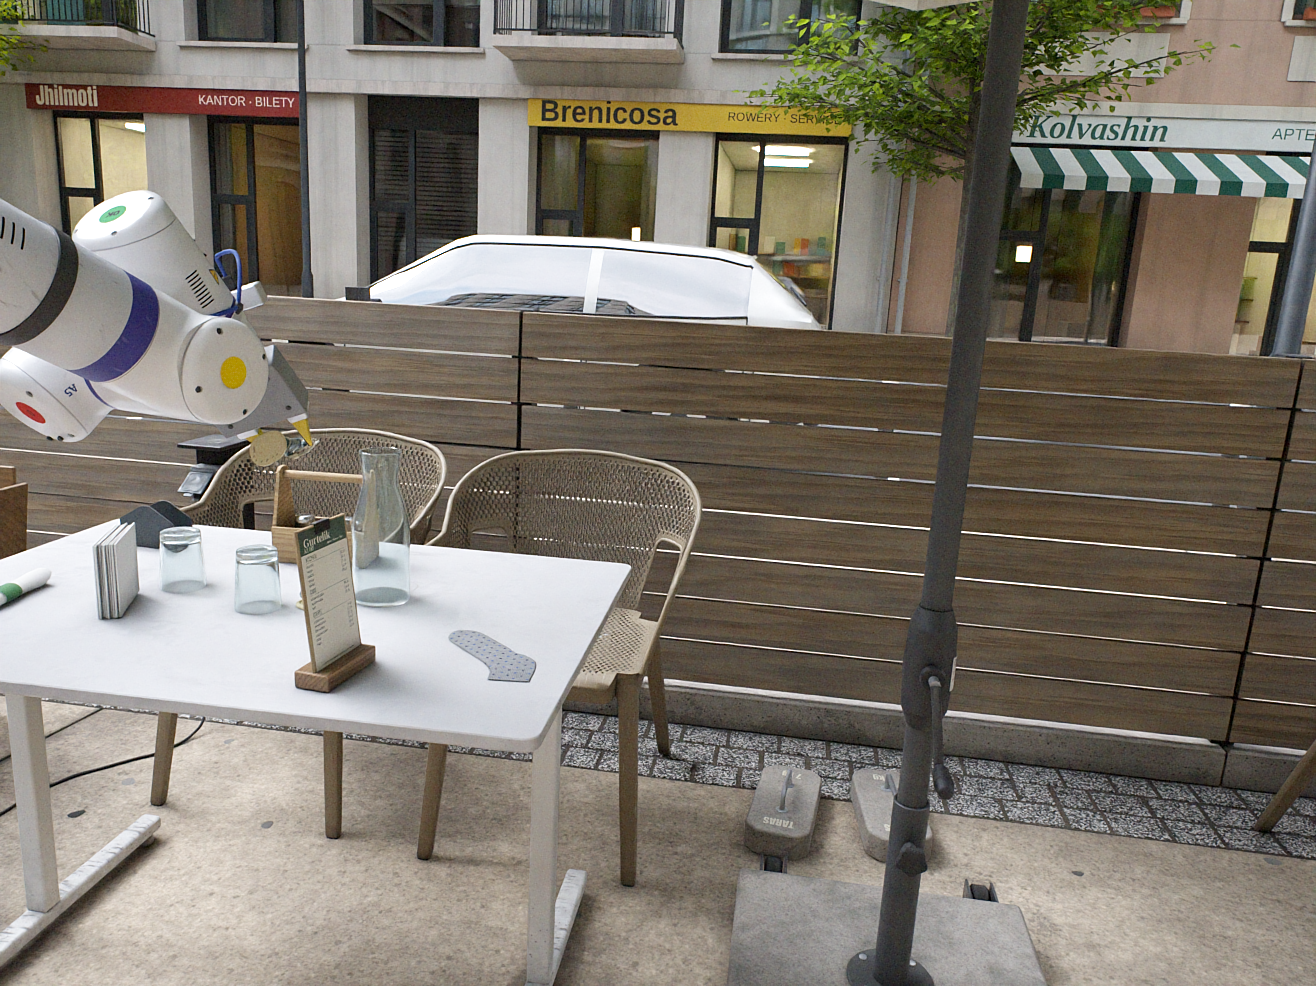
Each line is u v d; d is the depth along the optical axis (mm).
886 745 2698
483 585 1729
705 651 2733
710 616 2709
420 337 2663
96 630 1432
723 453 2605
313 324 2702
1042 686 2609
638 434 2629
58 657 1331
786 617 2676
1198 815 2432
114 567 1462
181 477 2863
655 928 1906
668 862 2123
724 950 1854
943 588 1497
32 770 1717
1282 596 2468
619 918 1930
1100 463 2464
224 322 879
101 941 1787
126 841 2006
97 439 2879
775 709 2725
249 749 2509
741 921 1813
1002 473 2506
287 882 1985
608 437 2643
